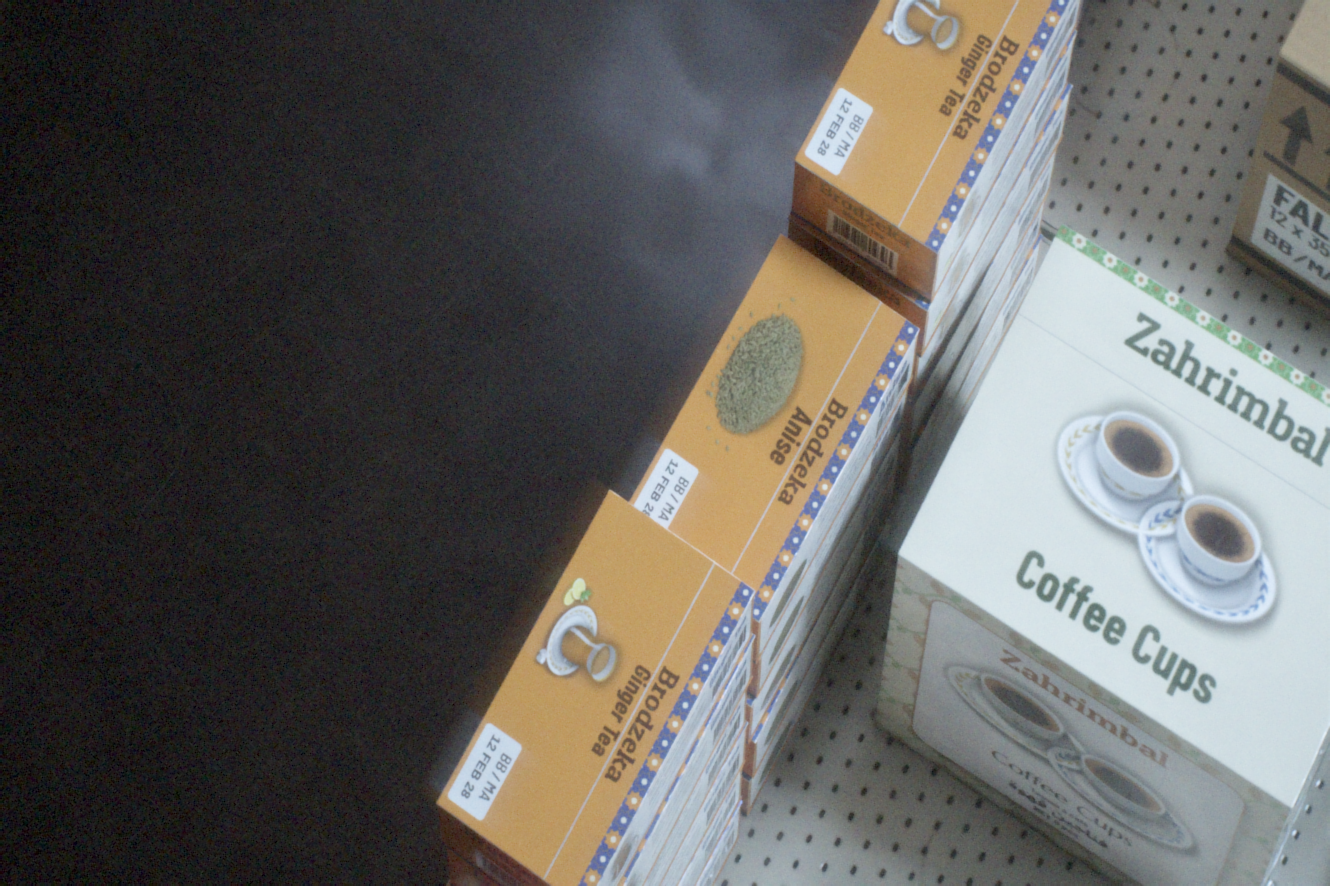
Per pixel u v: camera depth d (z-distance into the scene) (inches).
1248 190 78.59
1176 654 70.08
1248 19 82.61
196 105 163.03
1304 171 76.75
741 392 70.21
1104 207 81.21
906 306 71.10
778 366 70.37
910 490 78.43
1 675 155.00
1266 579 70.54
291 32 164.12
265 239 161.07
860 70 70.28
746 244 161.02
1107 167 81.50
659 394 158.88
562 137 162.57
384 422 158.47
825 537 71.19
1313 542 70.77
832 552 72.96
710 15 164.39
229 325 159.84
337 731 154.27
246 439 158.23
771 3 164.58
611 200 161.65
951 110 70.03
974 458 71.29
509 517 157.16
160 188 161.81
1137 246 80.92
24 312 160.01
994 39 70.48
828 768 77.30
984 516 70.93
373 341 159.61
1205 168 81.50
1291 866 76.67
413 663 155.18
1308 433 71.47
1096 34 82.49
